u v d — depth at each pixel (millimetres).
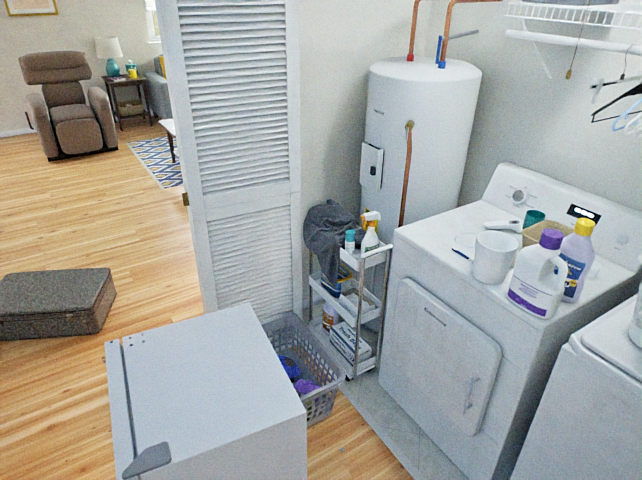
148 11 5799
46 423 2089
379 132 2043
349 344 2281
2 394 2227
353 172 2530
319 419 2096
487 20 2064
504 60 2046
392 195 2130
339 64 2174
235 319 1441
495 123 2175
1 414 2128
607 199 1706
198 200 1845
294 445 1190
